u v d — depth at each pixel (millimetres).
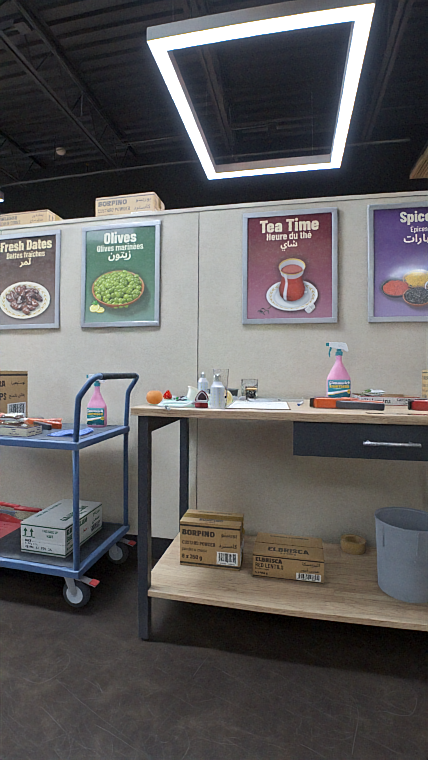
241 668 1230
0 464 2180
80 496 2069
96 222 2044
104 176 5488
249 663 1253
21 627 1410
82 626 1429
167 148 5261
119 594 1650
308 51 3554
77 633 1388
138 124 4711
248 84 4061
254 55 3633
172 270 1952
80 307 2065
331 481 1788
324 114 3777
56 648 1305
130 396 2004
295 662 1256
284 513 1835
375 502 1746
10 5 3049
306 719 1035
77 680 1166
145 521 1351
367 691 1129
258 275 1852
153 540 1983
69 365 2080
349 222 1767
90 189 5537
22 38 3391
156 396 1408
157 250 1957
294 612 1242
